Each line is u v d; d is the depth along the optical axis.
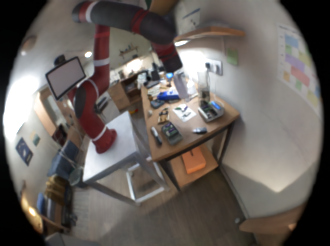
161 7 0.466
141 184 1.081
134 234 0.621
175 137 0.460
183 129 0.485
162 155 0.416
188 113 0.544
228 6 0.153
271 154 0.240
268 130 0.254
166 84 1.008
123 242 0.534
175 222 0.672
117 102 2.626
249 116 0.374
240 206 0.523
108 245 0.466
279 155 0.183
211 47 0.446
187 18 0.371
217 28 0.180
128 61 2.317
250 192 0.411
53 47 0.534
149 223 0.711
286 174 0.118
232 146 0.612
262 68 0.196
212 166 0.834
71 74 0.304
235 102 0.459
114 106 3.396
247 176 0.457
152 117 0.643
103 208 0.883
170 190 0.942
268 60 0.148
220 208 0.623
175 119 0.558
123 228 0.678
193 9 0.348
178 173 0.909
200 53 0.584
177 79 0.309
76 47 1.407
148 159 1.163
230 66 0.383
